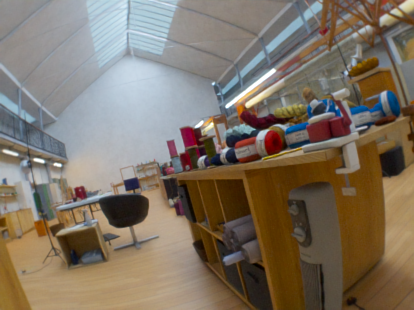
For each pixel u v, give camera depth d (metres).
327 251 0.648
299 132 0.763
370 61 0.897
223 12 11.453
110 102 17.212
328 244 0.651
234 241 1.027
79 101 16.586
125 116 17.411
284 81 6.838
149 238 3.362
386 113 0.725
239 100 9.284
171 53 16.794
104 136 16.870
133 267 2.348
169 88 18.482
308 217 0.666
